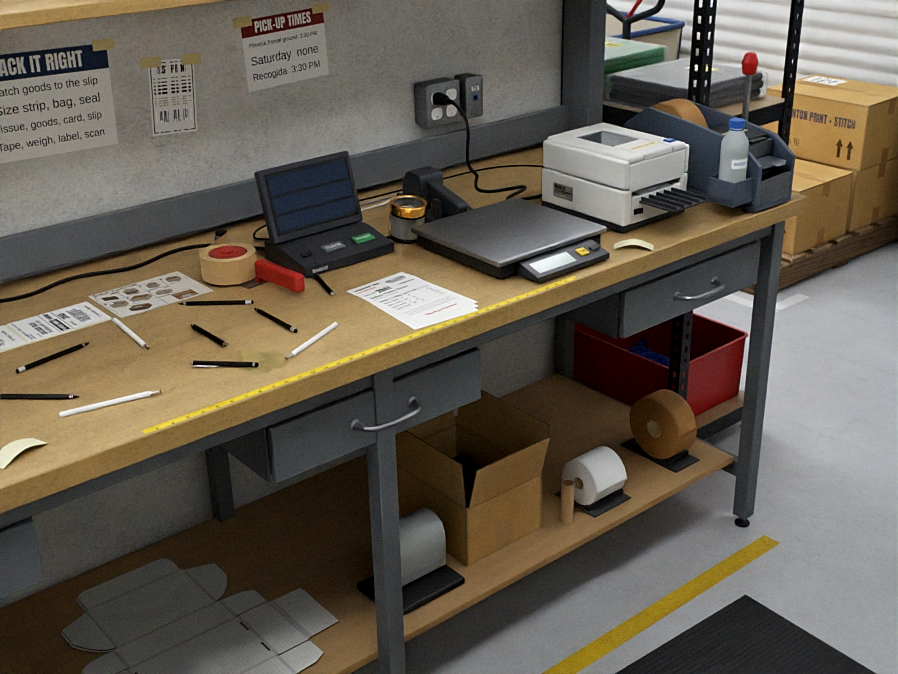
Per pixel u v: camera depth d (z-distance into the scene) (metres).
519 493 2.601
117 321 2.069
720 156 2.503
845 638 2.622
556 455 2.989
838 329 4.133
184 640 2.347
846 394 3.684
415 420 2.112
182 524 2.745
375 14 2.643
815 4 5.115
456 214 2.452
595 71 3.001
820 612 2.707
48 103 2.222
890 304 4.325
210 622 2.396
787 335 4.096
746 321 4.212
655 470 2.912
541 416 3.180
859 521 3.041
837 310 4.285
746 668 2.535
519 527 2.640
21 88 2.181
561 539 2.648
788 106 3.086
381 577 2.196
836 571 2.848
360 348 1.964
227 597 2.480
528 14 2.944
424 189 2.524
